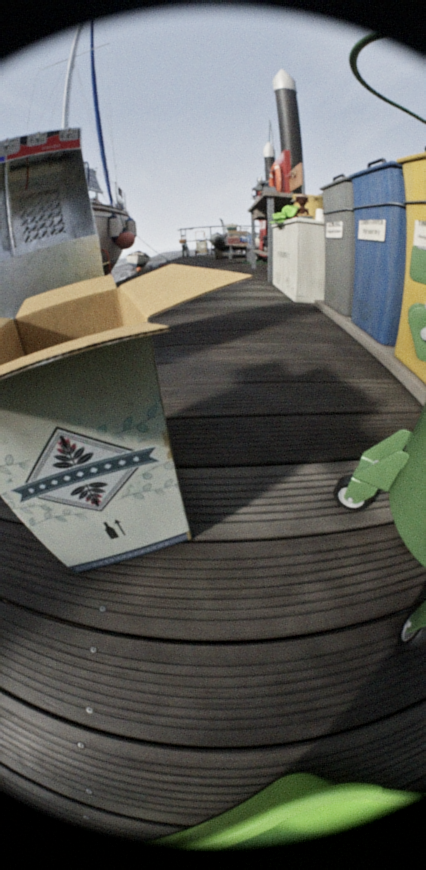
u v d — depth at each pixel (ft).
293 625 0.847
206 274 0.802
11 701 0.437
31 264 1.537
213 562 1.108
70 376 0.587
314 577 1.008
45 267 1.634
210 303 4.875
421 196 1.249
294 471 1.512
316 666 0.689
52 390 0.584
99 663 0.710
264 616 0.893
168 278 0.935
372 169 1.671
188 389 2.286
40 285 1.683
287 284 5.255
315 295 4.755
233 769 0.350
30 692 0.515
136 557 1.129
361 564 1.018
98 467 0.767
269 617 0.888
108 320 1.301
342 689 0.584
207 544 1.183
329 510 1.280
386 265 2.226
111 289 1.213
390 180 1.526
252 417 1.937
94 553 0.996
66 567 1.058
